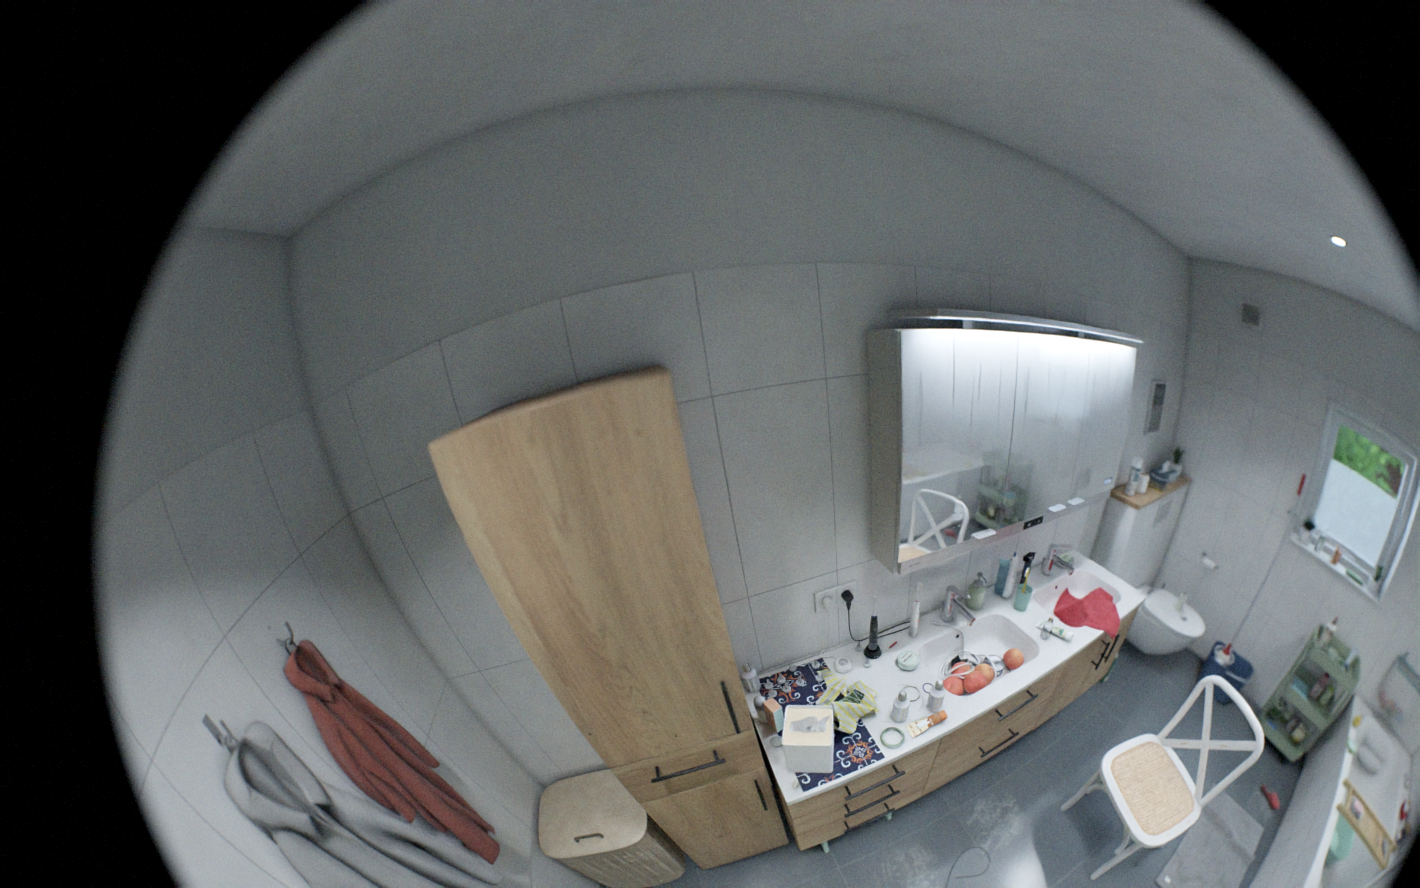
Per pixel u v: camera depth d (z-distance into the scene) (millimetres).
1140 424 1598
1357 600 630
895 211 802
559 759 1274
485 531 531
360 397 564
